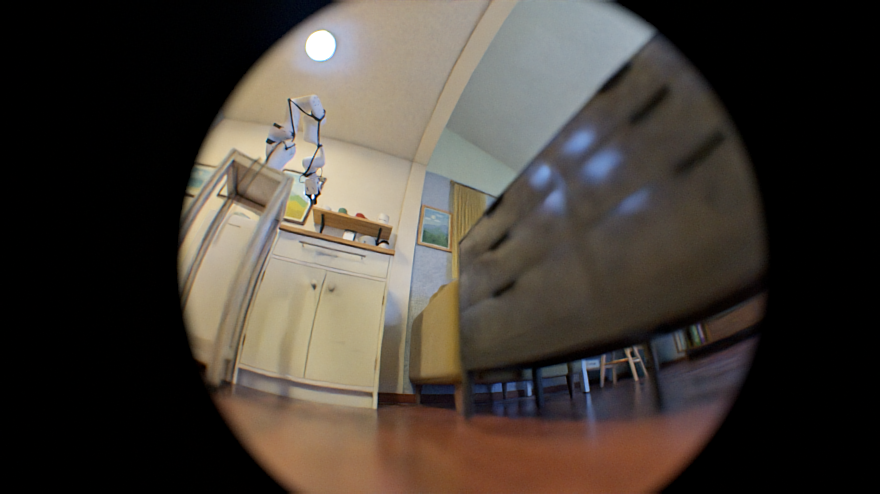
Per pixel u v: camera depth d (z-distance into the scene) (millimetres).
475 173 3018
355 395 910
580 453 239
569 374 1124
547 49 2101
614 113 434
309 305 963
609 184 430
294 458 173
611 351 679
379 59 1506
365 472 190
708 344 1855
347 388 879
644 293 325
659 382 384
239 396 411
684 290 269
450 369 852
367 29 1245
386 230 1793
